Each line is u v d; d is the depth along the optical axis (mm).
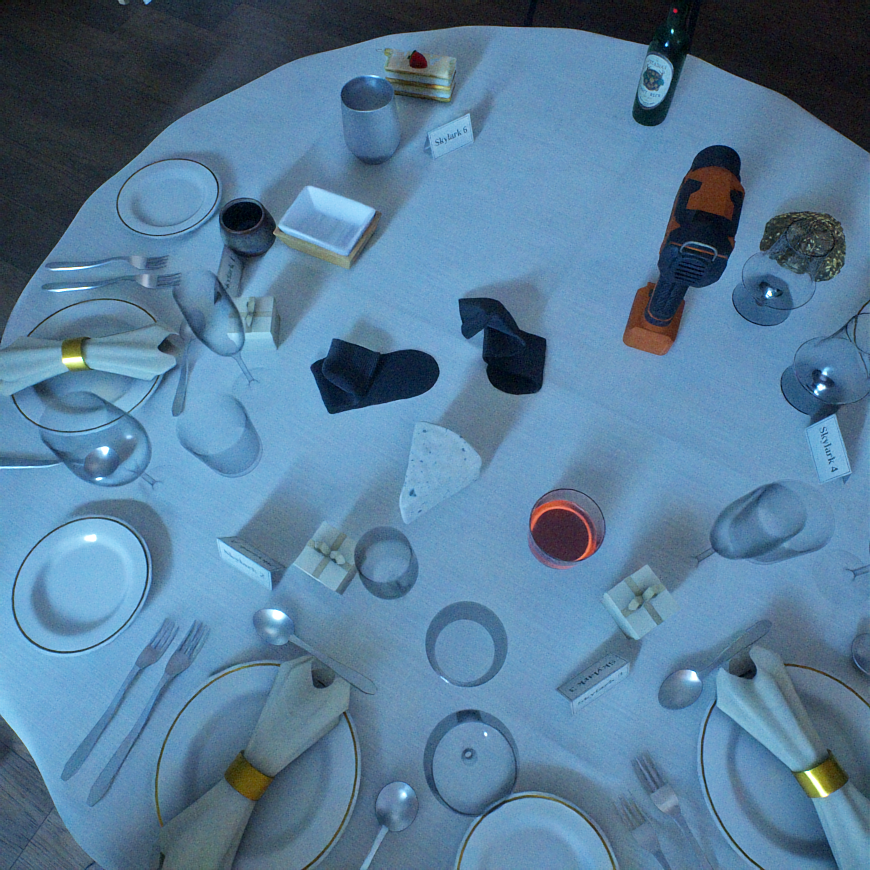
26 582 709
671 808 616
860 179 953
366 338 850
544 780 635
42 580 717
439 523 745
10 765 1327
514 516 747
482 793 631
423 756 646
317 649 689
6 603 714
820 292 870
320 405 810
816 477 761
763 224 919
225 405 812
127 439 794
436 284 884
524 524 743
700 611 700
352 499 758
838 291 870
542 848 607
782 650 682
